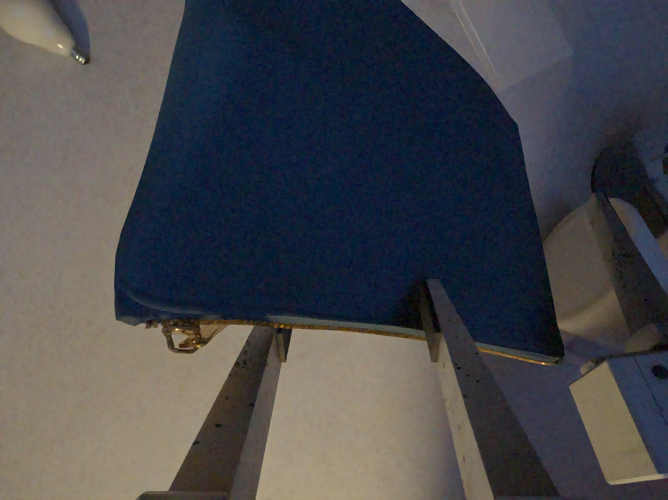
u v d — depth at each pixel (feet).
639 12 1.342
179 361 1.254
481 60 1.311
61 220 1.243
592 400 0.696
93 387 1.241
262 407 0.395
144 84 1.260
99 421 1.240
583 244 1.118
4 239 1.234
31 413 1.231
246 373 0.402
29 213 1.238
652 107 1.340
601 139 1.330
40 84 1.245
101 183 1.250
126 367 1.246
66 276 1.241
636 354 0.643
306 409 1.271
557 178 1.321
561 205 1.320
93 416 1.240
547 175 1.319
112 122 1.254
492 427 0.336
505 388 1.303
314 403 1.273
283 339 0.474
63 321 1.239
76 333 1.240
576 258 1.122
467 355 0.414
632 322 0.764
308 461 1.269
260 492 1.261
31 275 1.236
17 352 1.231
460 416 0.374
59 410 1.235
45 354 1.235
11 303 1.232
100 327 1.244
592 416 0.702
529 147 1.318
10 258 1.234
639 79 1.339
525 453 0.314
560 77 1.326
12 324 1.232
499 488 0.290
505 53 1.312
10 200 1.236
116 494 1.240
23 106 1.242
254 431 0.363
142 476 1.244
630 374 0.625
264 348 0.434
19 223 1.237
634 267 0.766
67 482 1.233
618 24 1.338
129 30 1.260
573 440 1.312
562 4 1.329
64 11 1.252
